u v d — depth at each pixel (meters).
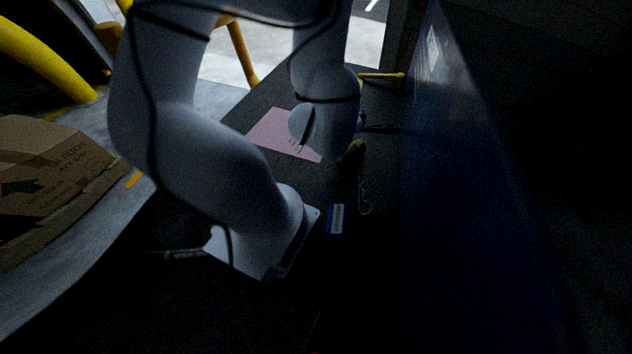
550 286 0.073
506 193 0.115
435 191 0.233
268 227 0.249
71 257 0.726
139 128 0.147
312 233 0.357
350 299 0.297
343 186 0.438
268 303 0.269
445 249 0.173
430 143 0.297
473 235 0.137
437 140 0.267
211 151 0.151
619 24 0.988
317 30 0.237
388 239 0.378
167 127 0.153
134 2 0.141
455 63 0.258
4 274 0.663
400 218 0.386
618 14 0.952
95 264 0.229
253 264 0.249
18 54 0.966
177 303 0.234
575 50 1.142
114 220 0.887
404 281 0.267
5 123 0.741
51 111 1.188
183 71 0.191
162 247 0.277
